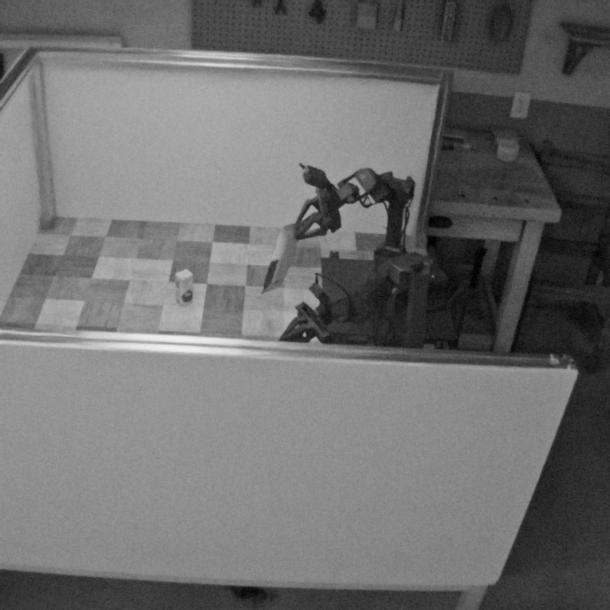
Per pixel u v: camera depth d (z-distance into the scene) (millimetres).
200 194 2777
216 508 1598
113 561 1706
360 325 2399
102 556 1696
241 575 1734
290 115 2609
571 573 2737
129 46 3242
